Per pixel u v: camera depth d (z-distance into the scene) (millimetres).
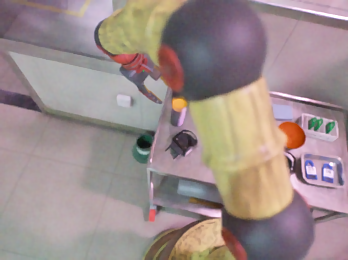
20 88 2096
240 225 301
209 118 260
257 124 257
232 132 257
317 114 1170
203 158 301
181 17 233
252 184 274
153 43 299
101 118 1894
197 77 234
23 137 1906
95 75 1449
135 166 1873
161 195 1534
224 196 305
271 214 286
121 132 1988
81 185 1779
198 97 255
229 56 223
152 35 296
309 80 1157
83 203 1726
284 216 290
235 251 317
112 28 453
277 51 1054
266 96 264
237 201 290
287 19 924
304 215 298
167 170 993
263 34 238
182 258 663
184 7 236
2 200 1694
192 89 248
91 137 1949
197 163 1016
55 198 1726
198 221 730
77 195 1747
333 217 1062
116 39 453
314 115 1166
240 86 245
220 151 271
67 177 1797
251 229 293
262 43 237
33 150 1866
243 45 224
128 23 341
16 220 1646
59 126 1969
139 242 1644
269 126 266
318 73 1111
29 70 1539
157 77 666
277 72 1154
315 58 1046
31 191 1735
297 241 287
